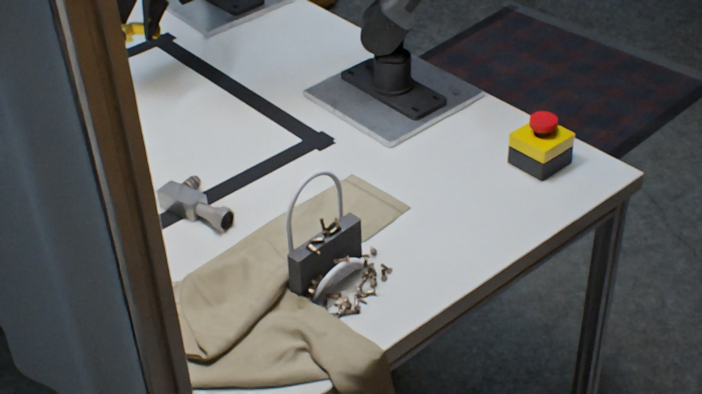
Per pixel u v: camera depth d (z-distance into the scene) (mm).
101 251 858
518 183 1449
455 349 2266
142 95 1677
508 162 1486
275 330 1209
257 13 1881
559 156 1448
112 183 802
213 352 1180
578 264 2479
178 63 1758
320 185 1461
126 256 848
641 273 2447
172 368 960
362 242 1356
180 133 1583
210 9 1891
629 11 3505
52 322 1066
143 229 855
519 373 2204
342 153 1524
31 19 728
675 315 2332
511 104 3062
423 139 1546
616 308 2355
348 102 1616
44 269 1005
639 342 2268
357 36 1814
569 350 2254
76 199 834
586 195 1421
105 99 762
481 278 1291
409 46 3374
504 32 3421
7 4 732
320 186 1459
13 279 1069
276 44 1801
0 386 2231
